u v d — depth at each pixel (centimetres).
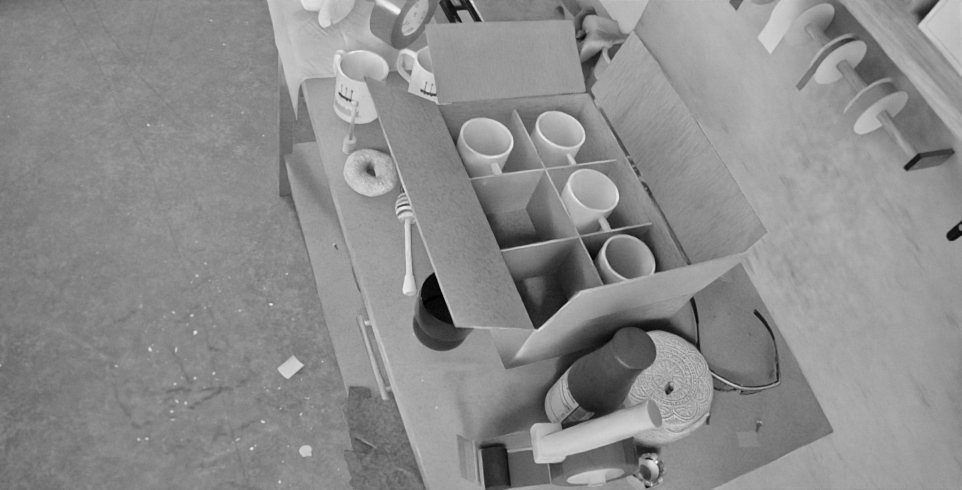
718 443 93.6
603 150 107.6
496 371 91.4
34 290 162.2
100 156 189.6
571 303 73.3
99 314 164.0
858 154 88.5
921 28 59.5
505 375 91.4
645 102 98.0
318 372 172.3
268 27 237.2
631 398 85.9
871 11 58.5
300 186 178.2
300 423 163.6
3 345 152.3
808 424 99.3
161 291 172.3
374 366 96.1
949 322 79.4
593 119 108.5
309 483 156.1
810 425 99.3
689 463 90.7
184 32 225.8
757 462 93.4
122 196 184.4
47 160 183.9
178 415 156.1
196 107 208.8
